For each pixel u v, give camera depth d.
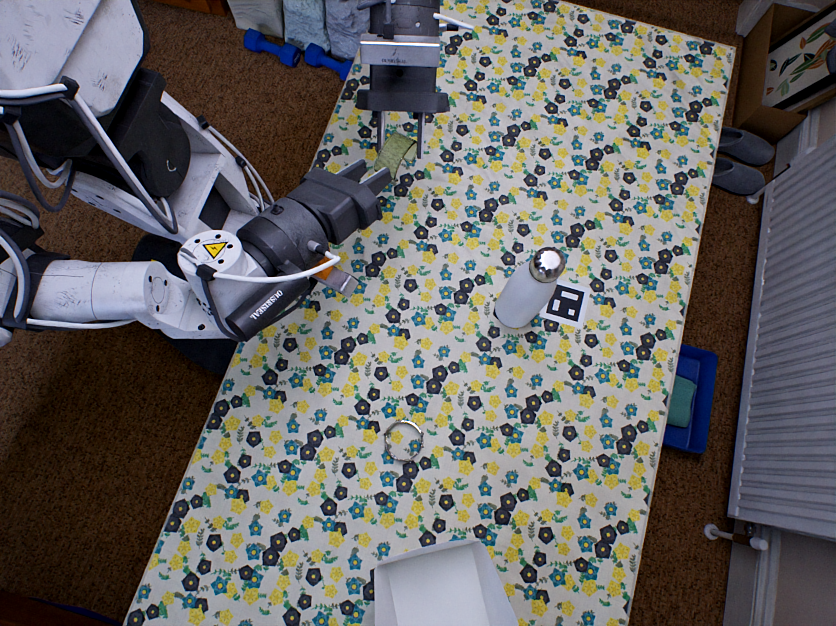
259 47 1.903
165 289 0.630
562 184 1.050
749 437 1.413
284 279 0.561
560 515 0.892
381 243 1.010
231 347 1.492
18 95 0.434
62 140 0.549
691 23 2.015
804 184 1.473
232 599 0.850
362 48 0.607
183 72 1.915
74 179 0.697
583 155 1.067
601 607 0.858
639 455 0.920
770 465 1.303
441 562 0.869
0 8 0.401
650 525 1.554
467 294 0.988
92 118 0.492
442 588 0.860
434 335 0.967
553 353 0.963
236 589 0.854
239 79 1.912
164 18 1.973
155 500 1.544
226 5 1.967
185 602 0.847
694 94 1.109
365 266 0.998
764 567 1.403
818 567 1.250
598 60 1.126
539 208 1.036
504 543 0.879
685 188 1.053
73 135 0.550
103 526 1.523
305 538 0.875
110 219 1.764
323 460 0.907
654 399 0.945
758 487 1.329
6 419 1.594
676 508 1.567
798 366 1.299
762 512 1.294
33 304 0.580
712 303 1.732
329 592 0.855
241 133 1.856
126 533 1.520
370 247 1.008
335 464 0.906
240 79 1.912
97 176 0.700
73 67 0.497
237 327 0.567
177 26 1.965
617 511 0.896
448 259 1.005
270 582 0.857
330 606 0.850
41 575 1.488
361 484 0.898
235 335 0.624
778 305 1.446
